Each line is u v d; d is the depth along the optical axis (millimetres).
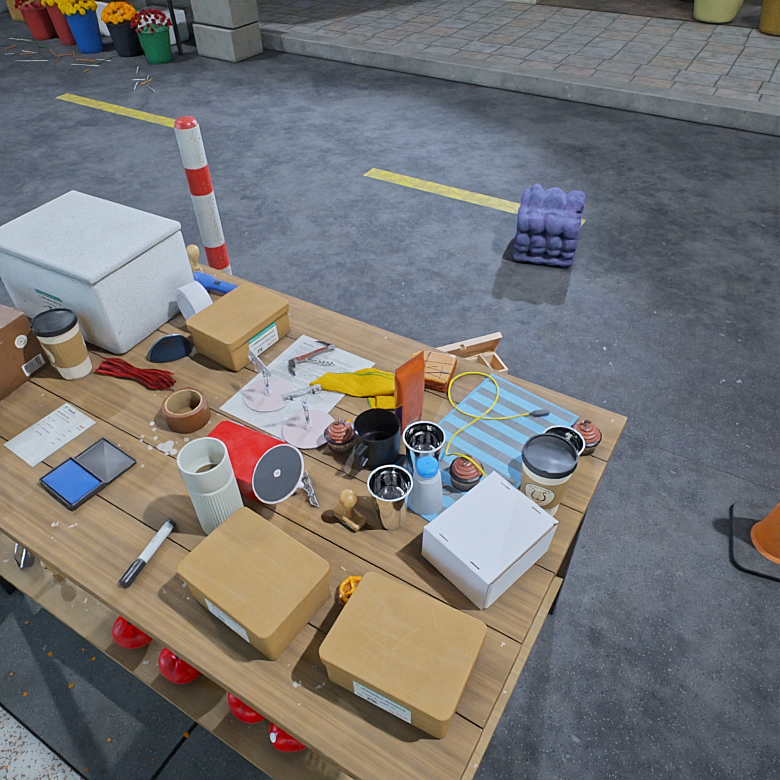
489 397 1367
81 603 1668
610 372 2585
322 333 1549
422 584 1050
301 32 5940
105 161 4216
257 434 1223
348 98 5009
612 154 4138
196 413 1291
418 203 3693
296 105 4917
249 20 5683
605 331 2782
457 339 2763
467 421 1316
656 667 1713
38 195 3867
